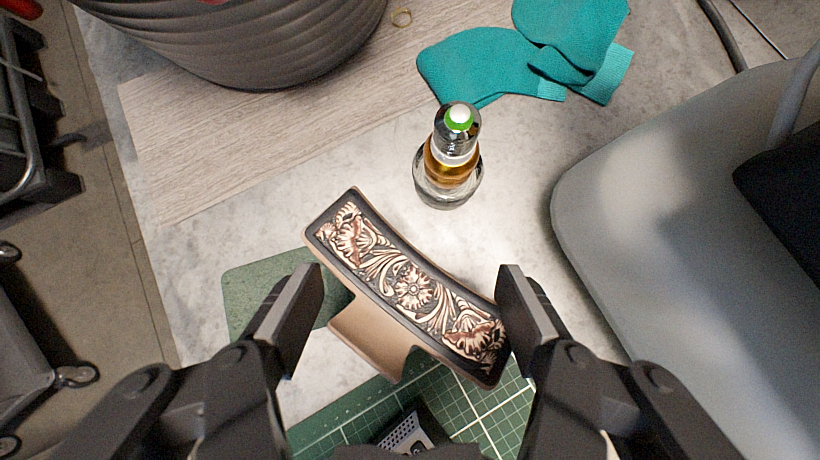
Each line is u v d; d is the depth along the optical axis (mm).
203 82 271
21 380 926
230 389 61
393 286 107
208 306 228
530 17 272
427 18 279
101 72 278
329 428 205
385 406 207
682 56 264
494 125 254
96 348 1058
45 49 1346
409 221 238
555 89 256
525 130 252
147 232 242
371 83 265
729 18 271
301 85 267
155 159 255
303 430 205
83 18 292
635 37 269
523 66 262
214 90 268
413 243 234
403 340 103
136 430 55
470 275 227
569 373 67
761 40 265
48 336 1072
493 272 227
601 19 248
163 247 239
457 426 203
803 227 105
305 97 264
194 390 65
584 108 255
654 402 61
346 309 102
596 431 53
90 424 54
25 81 1315
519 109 257
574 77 253
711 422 58
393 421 204
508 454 198
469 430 202
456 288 110
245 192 247
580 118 253
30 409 1020
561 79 252
